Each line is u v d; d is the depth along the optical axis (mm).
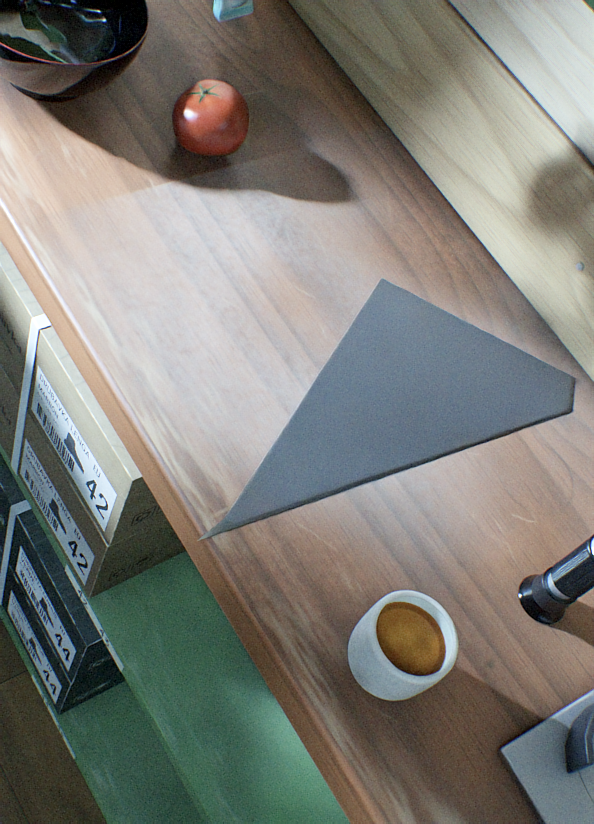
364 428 755
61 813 1302
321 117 927
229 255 806
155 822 1244
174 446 700
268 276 807
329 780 640
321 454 731
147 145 844
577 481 789
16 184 781
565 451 801
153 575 1029
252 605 655
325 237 848
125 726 1294
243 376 748
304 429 738
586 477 794
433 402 787
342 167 899
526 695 679
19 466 1027
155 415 709
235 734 969
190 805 1266
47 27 855
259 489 701
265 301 792
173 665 986
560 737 661
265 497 699
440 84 870
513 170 837
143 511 864
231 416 727
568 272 827
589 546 649
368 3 907
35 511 1039
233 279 795
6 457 1058
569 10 741
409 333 818
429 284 855
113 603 1001
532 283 863
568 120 775
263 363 760
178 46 920
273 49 958
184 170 841
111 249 775
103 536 892
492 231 880
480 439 782
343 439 744
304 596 669
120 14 850
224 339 761
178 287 774
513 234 862
